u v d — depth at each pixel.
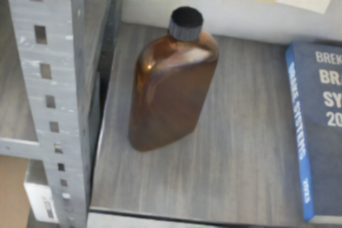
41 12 0.270
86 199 0.532
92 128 0.693
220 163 0.594
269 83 0.676
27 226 0.698
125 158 0.580
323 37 0.705
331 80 0.655
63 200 0.519
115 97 0.627
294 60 0.668
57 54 0.302
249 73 0.681
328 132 0.605
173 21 0.427
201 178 0.579
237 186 0.579
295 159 0.611
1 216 0.697
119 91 0.634
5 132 0.417
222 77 0.670
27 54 0.304
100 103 0.838
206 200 0.564
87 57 0.476
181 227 0.541
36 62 0.311
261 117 0.641
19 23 0.279
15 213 0.703
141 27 0.702
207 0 0.660
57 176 0.464
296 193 0.584
